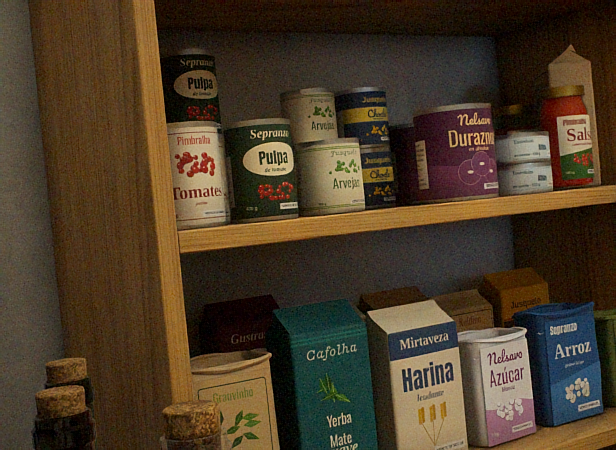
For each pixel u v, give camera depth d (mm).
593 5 1376
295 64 1361
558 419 1179
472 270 1532
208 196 919
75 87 1007
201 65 1110
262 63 1332
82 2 956
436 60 1505
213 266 1280
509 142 1157
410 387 1046
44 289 1155
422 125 1113
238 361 1004
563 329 1190
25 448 1136
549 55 1463
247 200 960
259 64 1329
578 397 1199
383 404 1052
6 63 1139
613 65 1354
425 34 1478
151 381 882
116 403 988
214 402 382
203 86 1110
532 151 1155
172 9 1131
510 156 1158
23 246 1143
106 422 1027
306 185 1016
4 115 1135
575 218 1448
